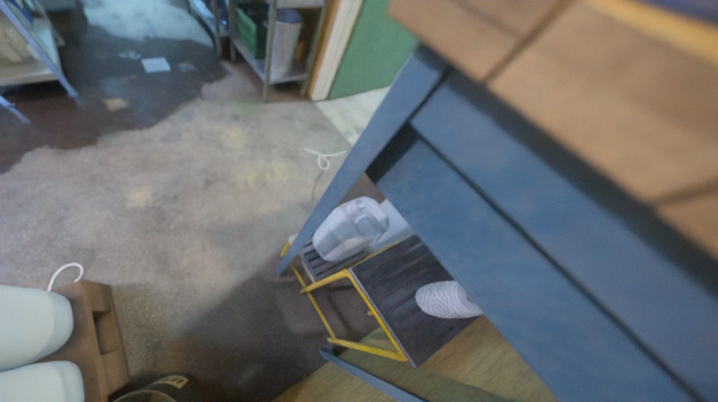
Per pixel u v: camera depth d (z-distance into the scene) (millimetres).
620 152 82
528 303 169
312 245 678
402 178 224
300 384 694
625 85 76
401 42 1320
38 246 799
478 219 176
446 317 359
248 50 1323
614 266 110
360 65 1318
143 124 1141
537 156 119
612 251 109
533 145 118
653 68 71
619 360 137
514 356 375
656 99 72
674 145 73
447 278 435
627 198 99
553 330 162
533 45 90
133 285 782
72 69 1263
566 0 80
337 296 863
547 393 288
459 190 180
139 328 724
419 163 201
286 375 719
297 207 1032
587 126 86
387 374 510
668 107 71
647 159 78
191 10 1783
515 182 131
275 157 1160
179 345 717
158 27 1596
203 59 1486
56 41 1361
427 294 373
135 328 723
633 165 81
